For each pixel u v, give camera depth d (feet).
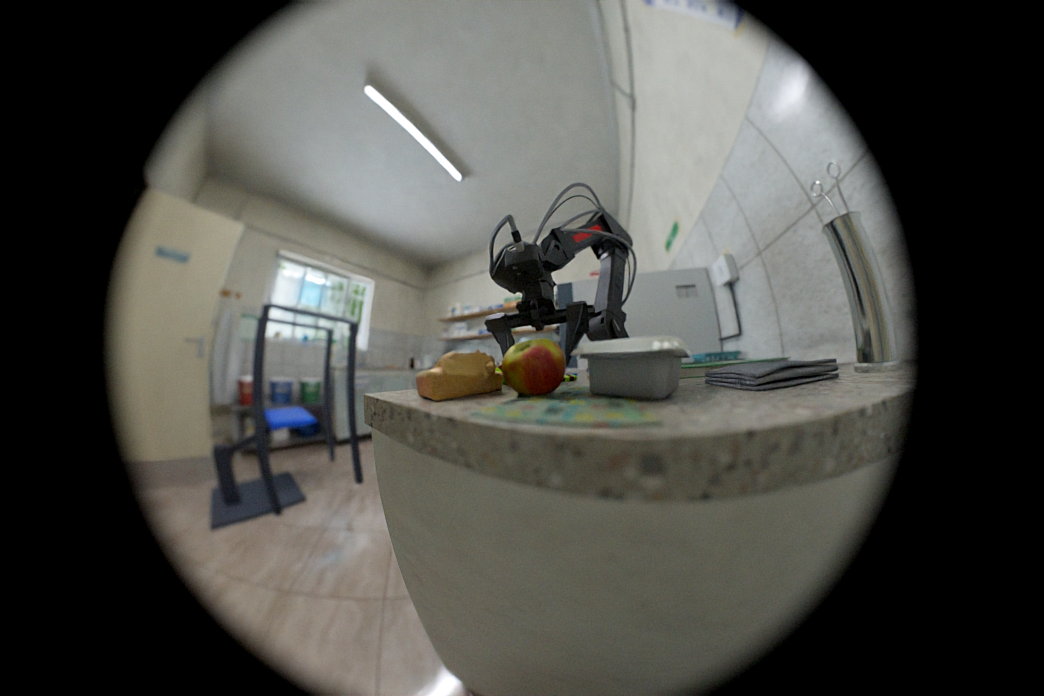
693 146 1.176
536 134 3.781
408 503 0.487
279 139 1.942
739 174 0.770
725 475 0.176
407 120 2.936
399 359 9.572
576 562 0.254
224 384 2.554
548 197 6.257
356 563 1.388
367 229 7.039
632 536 0.224
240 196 2.464
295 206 4.412
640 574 0.194
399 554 0.513
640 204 3.756
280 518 1.489
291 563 0.897
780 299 0.744
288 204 4.134
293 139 2.185
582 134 3.639
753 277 1.009
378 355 8.460
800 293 0.552
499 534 0.337
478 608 0.324
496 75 2.193
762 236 0.788
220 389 2.521
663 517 0.209
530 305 0.891
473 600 0.337
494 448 0.369
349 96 1.880
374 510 2.614
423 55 1.523
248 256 3.285
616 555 0.226
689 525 0.184
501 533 0.335
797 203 0.384
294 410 2.999
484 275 9.395
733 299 1.311
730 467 0.175
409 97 2.409
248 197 2.739
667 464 0.227
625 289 2.250
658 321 2.021
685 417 0.294
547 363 0.621
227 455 1.299
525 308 0.952
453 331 9.902
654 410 0.381
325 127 2.355
